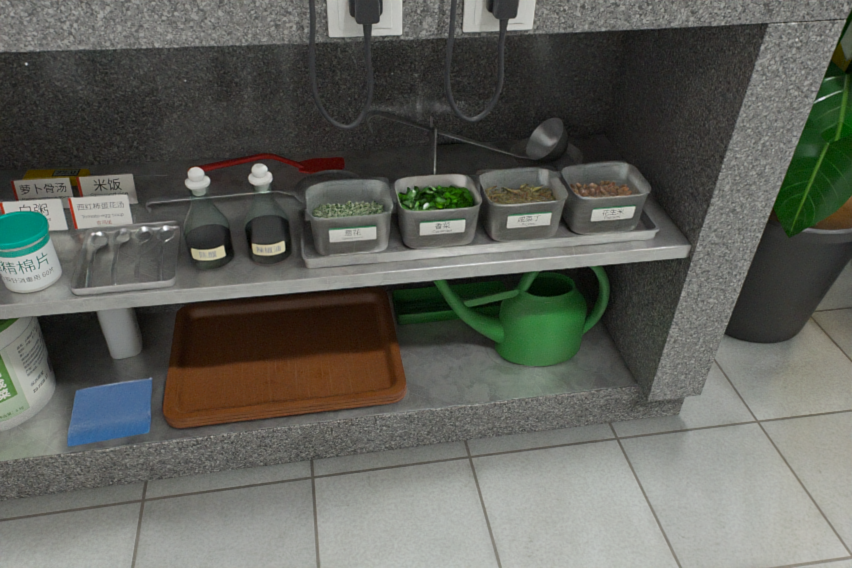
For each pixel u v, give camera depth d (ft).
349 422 4.386
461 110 4.538
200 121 4.291
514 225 3.726
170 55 4.030
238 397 4.414
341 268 3.612
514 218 3.696
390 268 3.622
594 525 4.230
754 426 4.850
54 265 3.442
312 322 4.963
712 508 4.344
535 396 4.563
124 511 4.234
